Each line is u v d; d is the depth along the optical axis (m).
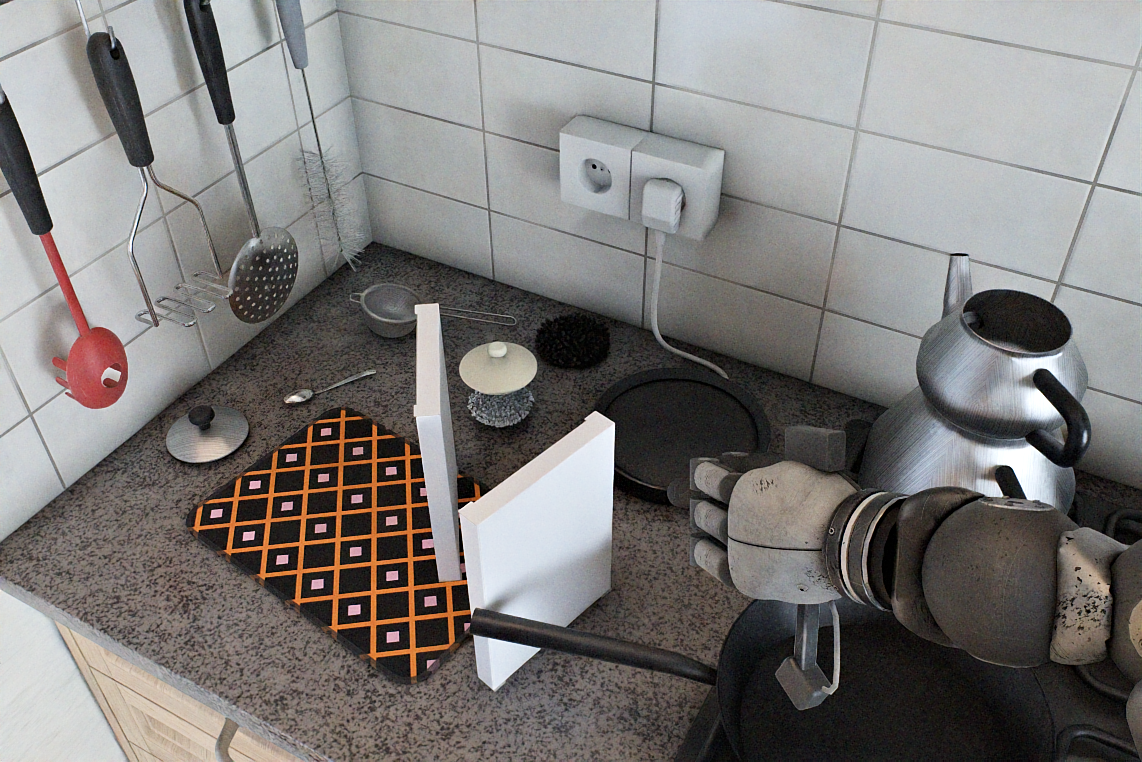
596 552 0.882
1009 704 0.767
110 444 1.063
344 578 0.940
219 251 1.114
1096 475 1.033
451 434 0.977
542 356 1.169
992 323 0.878
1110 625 0.427
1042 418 0.782
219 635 0.901
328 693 0.857
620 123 1.064
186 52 0.992
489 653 0.825
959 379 0.795
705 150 1.019
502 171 1.178
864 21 0.885
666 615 0.913
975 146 0.901
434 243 1.300
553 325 1.203
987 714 0.780
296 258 1.132
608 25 1.005
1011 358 0.775
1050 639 0.455
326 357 1.180
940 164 0.926
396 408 1.115
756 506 0.560
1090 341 0.954
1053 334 0.852
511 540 0.770
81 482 1.037
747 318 1.130
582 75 1.053
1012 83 0.856
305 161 1.190
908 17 0.866
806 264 1.054
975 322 0.879
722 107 0.997
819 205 1.008
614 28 1.004
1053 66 0.833
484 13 1.066
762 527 0.554
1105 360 0.958
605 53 1.025
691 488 0.633
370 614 0.910
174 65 0.985
